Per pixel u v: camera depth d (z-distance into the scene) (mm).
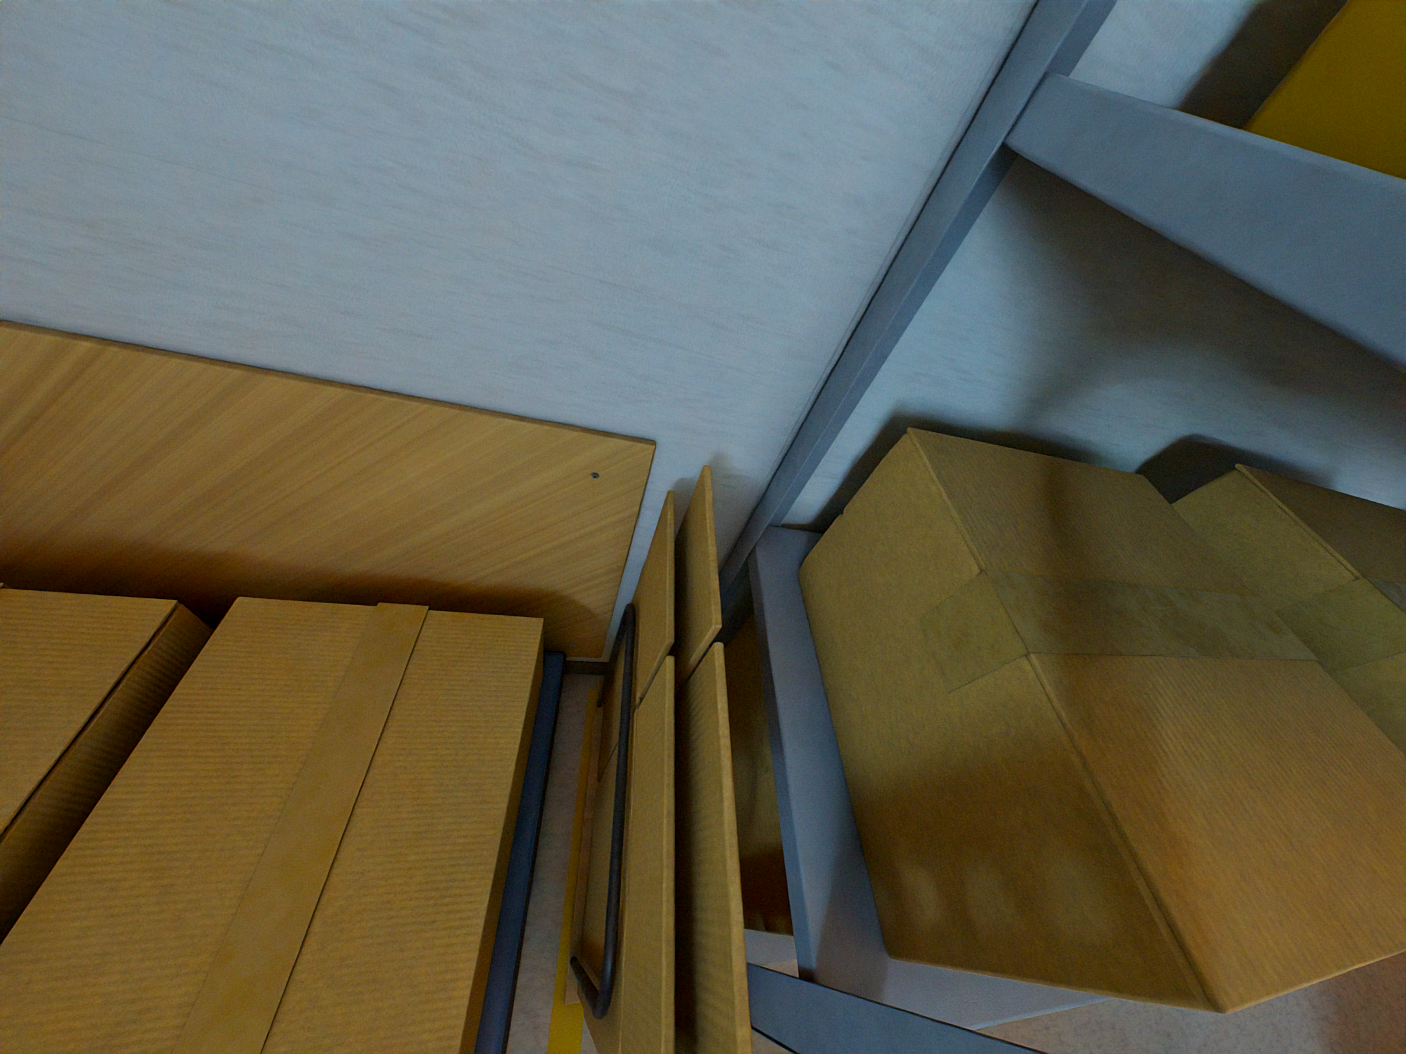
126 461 384
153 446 374
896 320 330
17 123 229
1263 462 509
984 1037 169
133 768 360
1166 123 155
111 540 459
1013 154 257
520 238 284
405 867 372
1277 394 431
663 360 357
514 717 462
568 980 590
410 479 423
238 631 437
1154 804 193
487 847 395
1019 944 215
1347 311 111
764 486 481
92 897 316
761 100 242
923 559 303
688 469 453
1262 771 224
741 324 339
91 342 308
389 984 332
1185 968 160
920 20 223
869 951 295
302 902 342
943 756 269
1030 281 329
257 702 408
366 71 223
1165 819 190
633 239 289
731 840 225
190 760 373
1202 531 403
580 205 273
